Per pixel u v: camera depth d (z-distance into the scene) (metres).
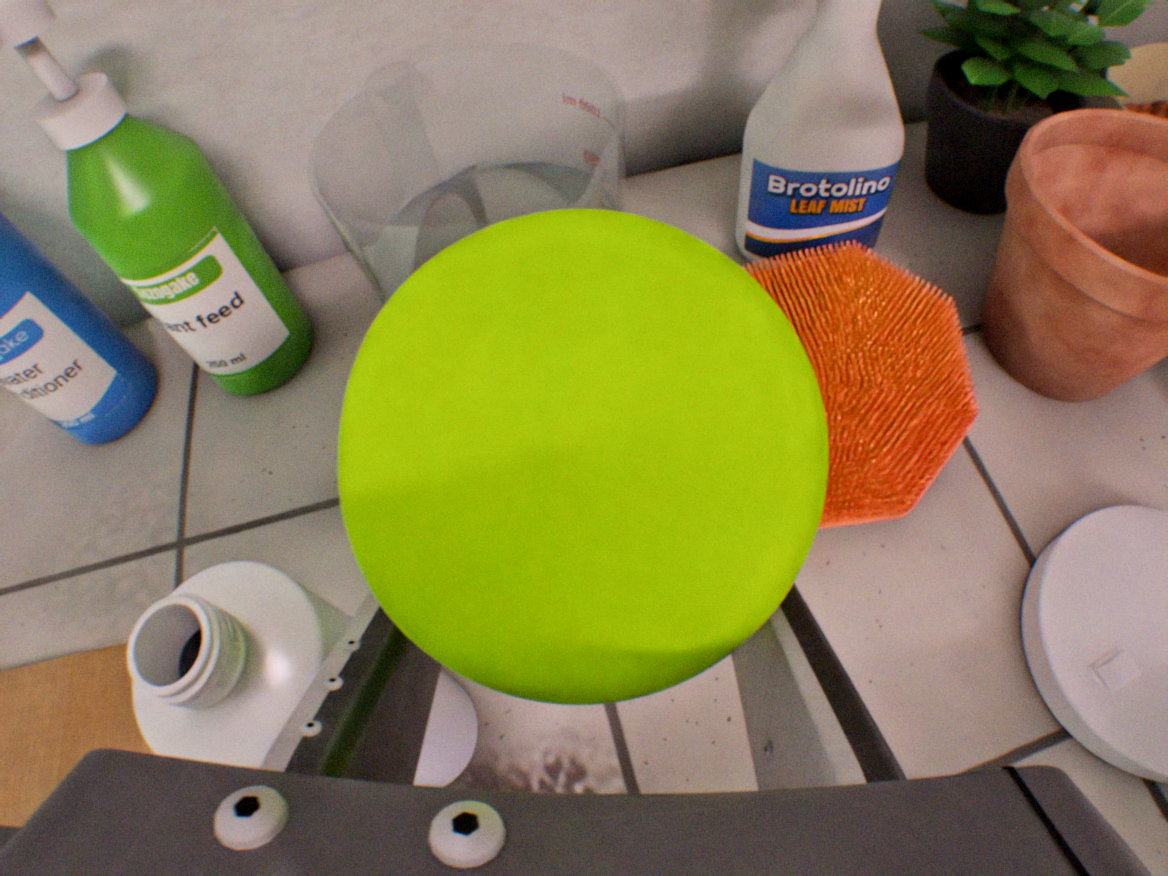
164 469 0.339
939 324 0.276
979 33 0.291
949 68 0.353
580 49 0.351
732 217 0.391
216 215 0.275
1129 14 0.264
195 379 0.371
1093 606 0.233
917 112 0.441
